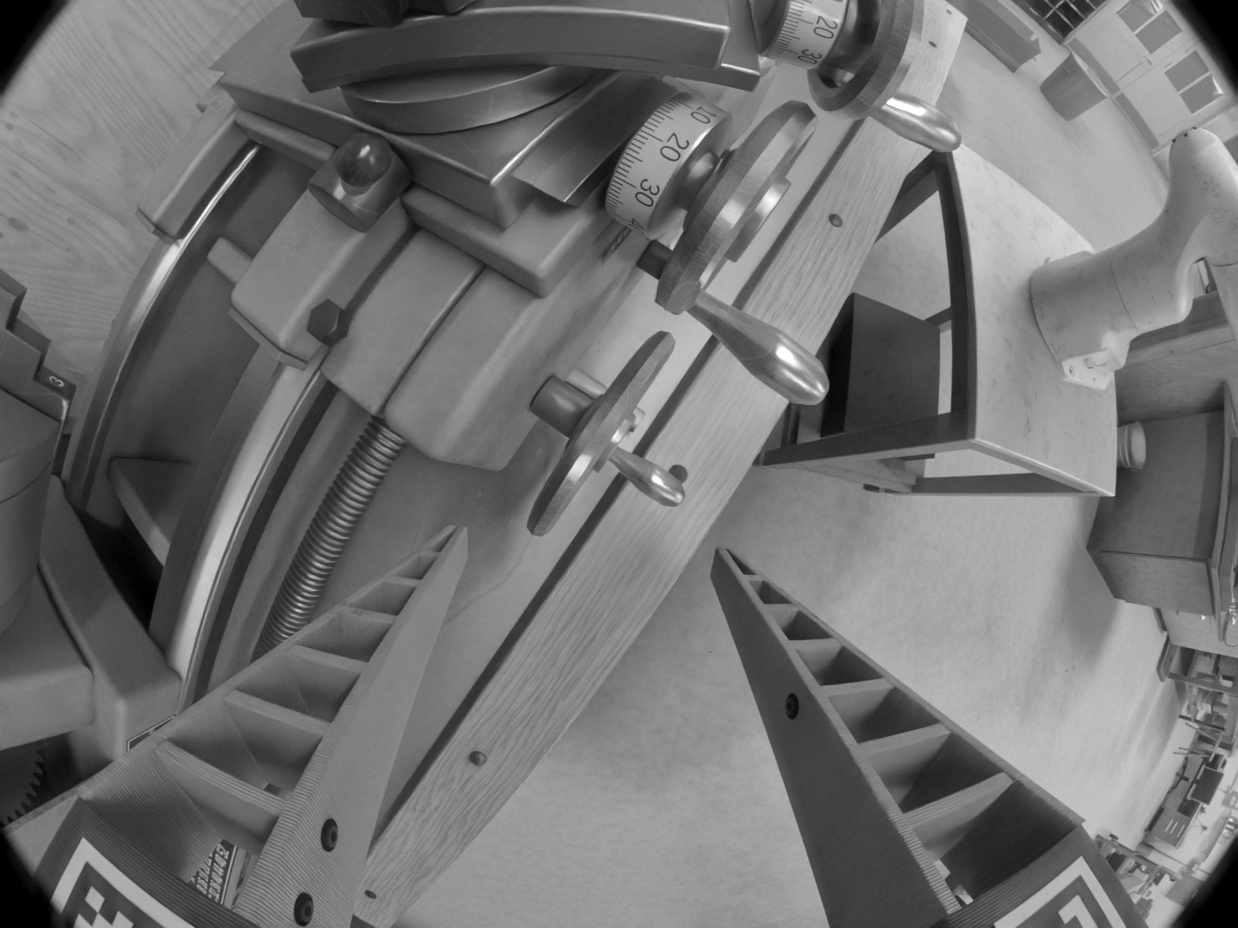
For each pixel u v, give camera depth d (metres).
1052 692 1.205
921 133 0.095
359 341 0.126
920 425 0.501
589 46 0.068
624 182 0.098
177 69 0.167
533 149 0.092
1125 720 1.267
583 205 0.115
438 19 0.057
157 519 0.146
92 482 0.125
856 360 0.844
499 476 0.310
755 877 1.085
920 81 0.372
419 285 0.129
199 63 0.186
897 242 1.221
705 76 0.078
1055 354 0.410
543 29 0.063
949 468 1.192
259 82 0.086
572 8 0.058
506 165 0.090
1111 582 1.209
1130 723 1.274
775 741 0.056
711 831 1.086
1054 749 1.201
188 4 0.114
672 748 1.094
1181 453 0.836
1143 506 0.990
